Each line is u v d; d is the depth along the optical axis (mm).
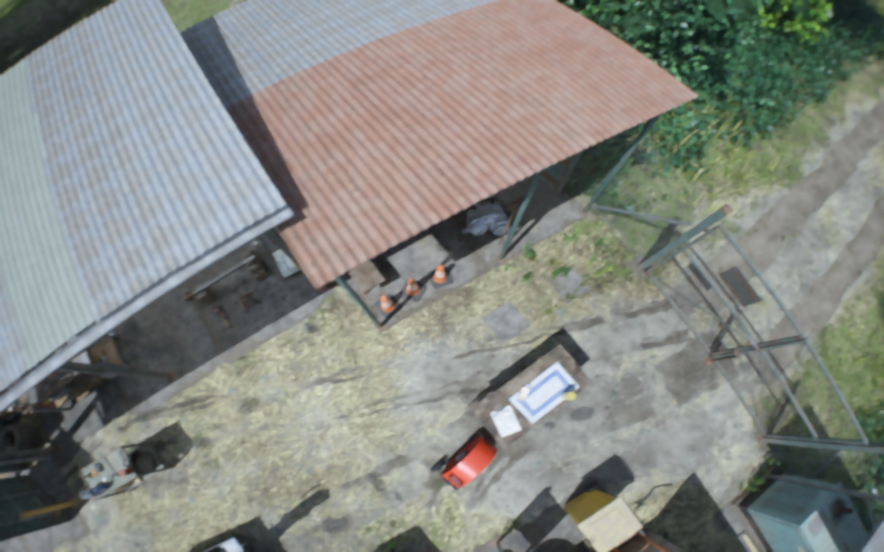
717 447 4781
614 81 3077
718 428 4842
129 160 2539
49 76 2687
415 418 4923
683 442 4812
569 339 5166
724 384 4997
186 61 2719
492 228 5343
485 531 4565
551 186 5658
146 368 5037
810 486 3765
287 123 3044
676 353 5112
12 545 4232
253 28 3586
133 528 4459
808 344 3331
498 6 3504
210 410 4916
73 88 2669
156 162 2553
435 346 5145
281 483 4699
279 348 5130
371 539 4534
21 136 2553
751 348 4219
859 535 3226
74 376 4149
